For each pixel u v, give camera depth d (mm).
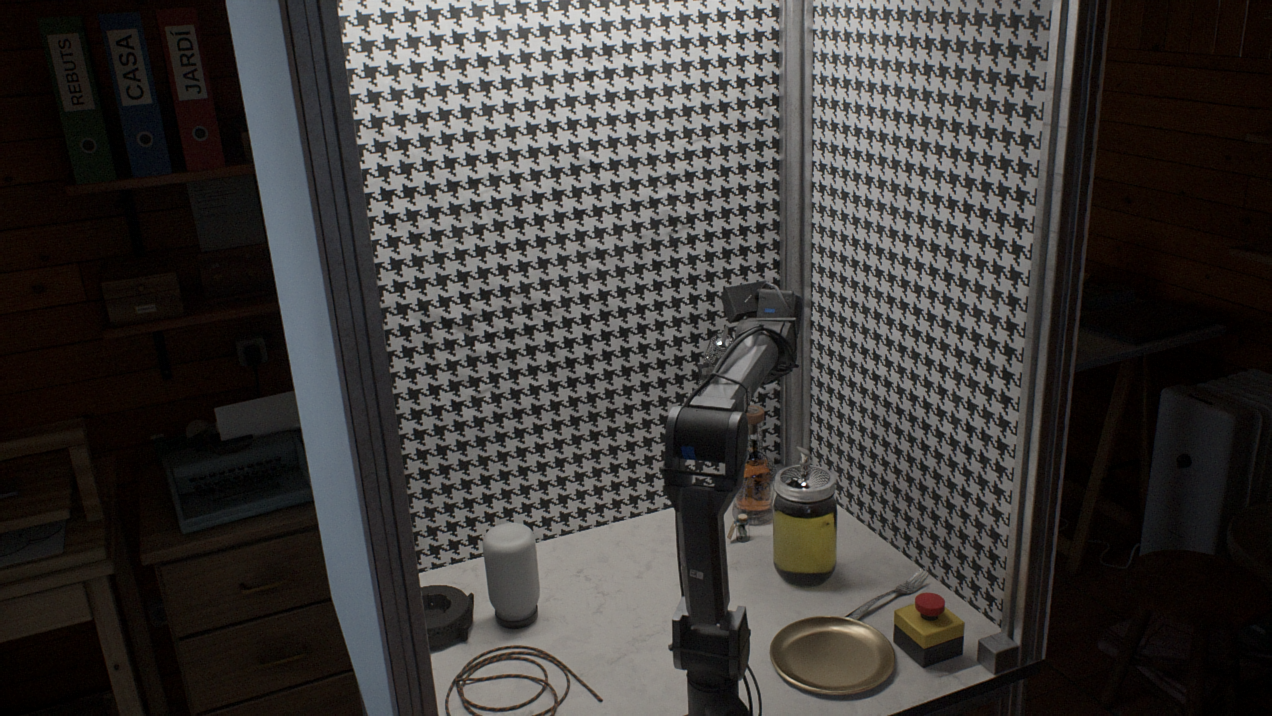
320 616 2324
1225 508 2877
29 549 2122
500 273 1648
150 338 2575
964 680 1432
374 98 1495
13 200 2370
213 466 2314
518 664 1515
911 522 1691
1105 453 3110
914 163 1517
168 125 2453
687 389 1848
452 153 1562
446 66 1520
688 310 1800
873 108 1581
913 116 1499
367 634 1184
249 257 2471
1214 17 3070
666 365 1817
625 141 1662
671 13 1627
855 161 1648
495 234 1626
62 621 2128
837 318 1779
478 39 1526
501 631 1591
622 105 1642
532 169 1617
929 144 1479
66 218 2423
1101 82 1192
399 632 1057
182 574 2171
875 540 1774
